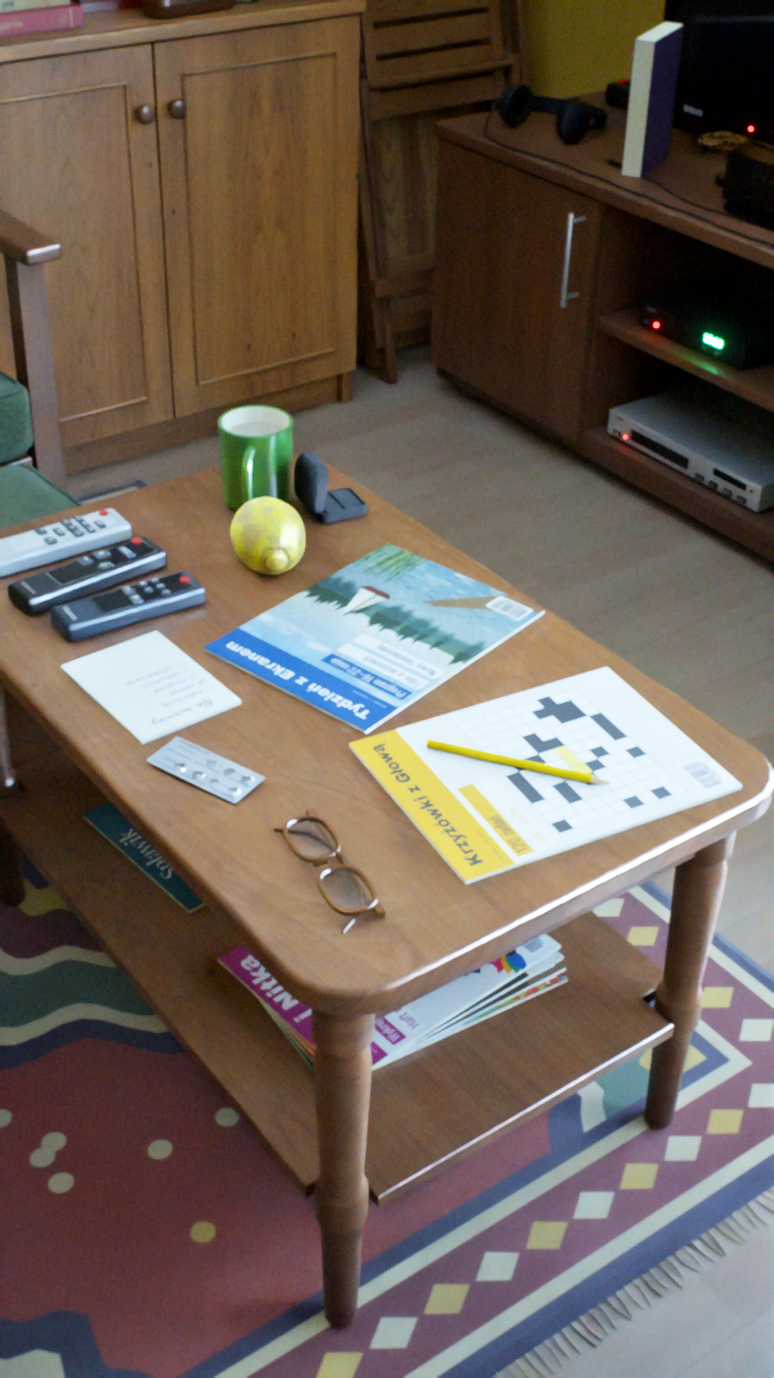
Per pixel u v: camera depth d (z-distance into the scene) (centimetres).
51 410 221.9
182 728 144.4
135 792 136.7
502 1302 149.1
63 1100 167.9
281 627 157.9
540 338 285.1
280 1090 147.6
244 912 124.6
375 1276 151.2
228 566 168.3
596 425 287.5
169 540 172.6
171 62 256.3
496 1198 158.7
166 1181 159.7
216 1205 157.4
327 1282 143.0
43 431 222.6
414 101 306.8
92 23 251.5
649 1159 163.0
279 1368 143.2
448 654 154.5
